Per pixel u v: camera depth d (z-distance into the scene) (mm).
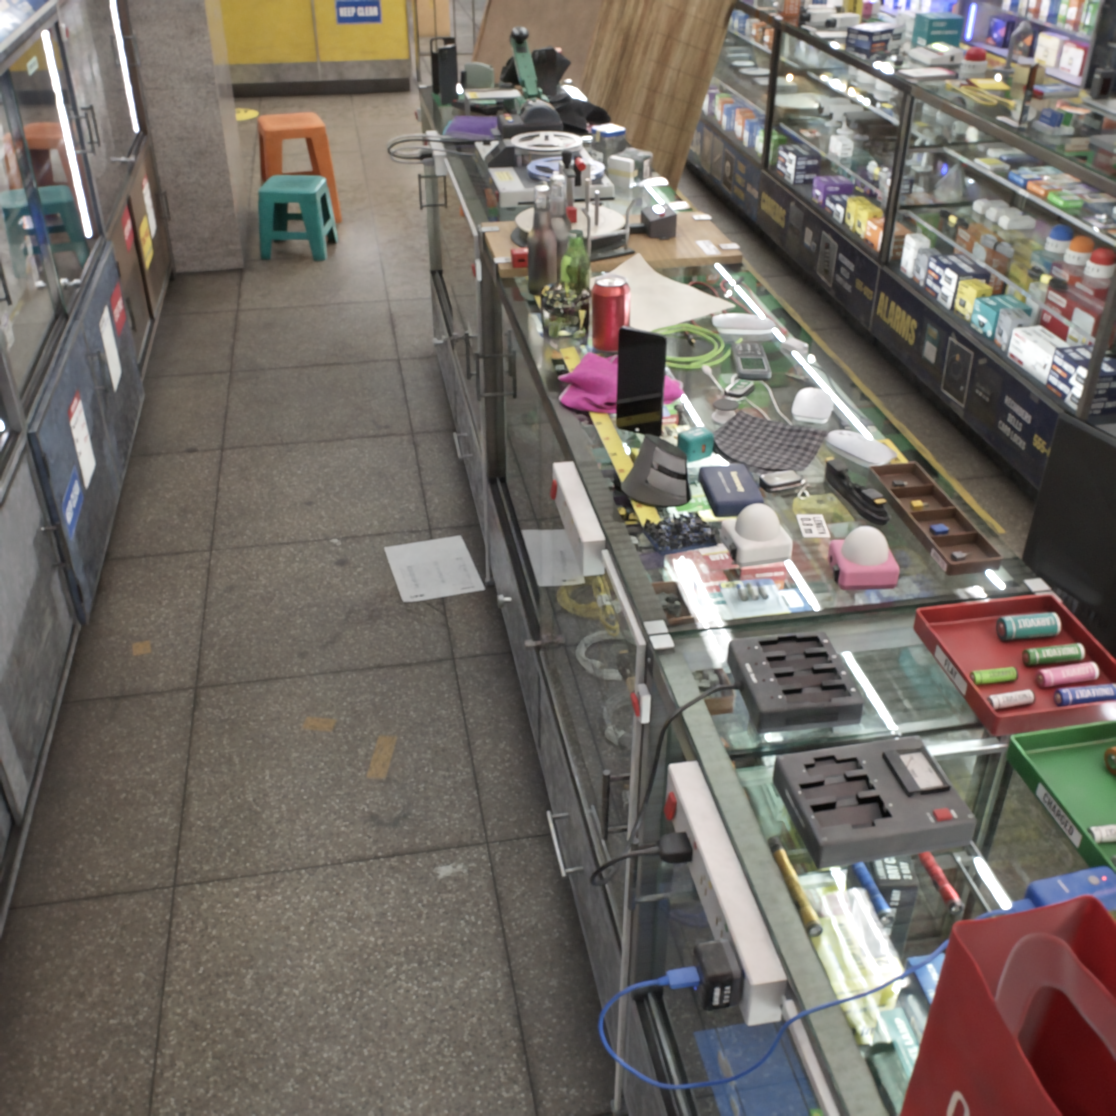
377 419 3902
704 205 5925
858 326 4537
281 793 2449
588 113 3340
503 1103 1874
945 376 3847
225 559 3191
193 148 4813
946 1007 745
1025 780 1136
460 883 2250
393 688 2737
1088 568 2623
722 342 2034
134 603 3017
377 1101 1876
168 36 4577
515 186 2683
